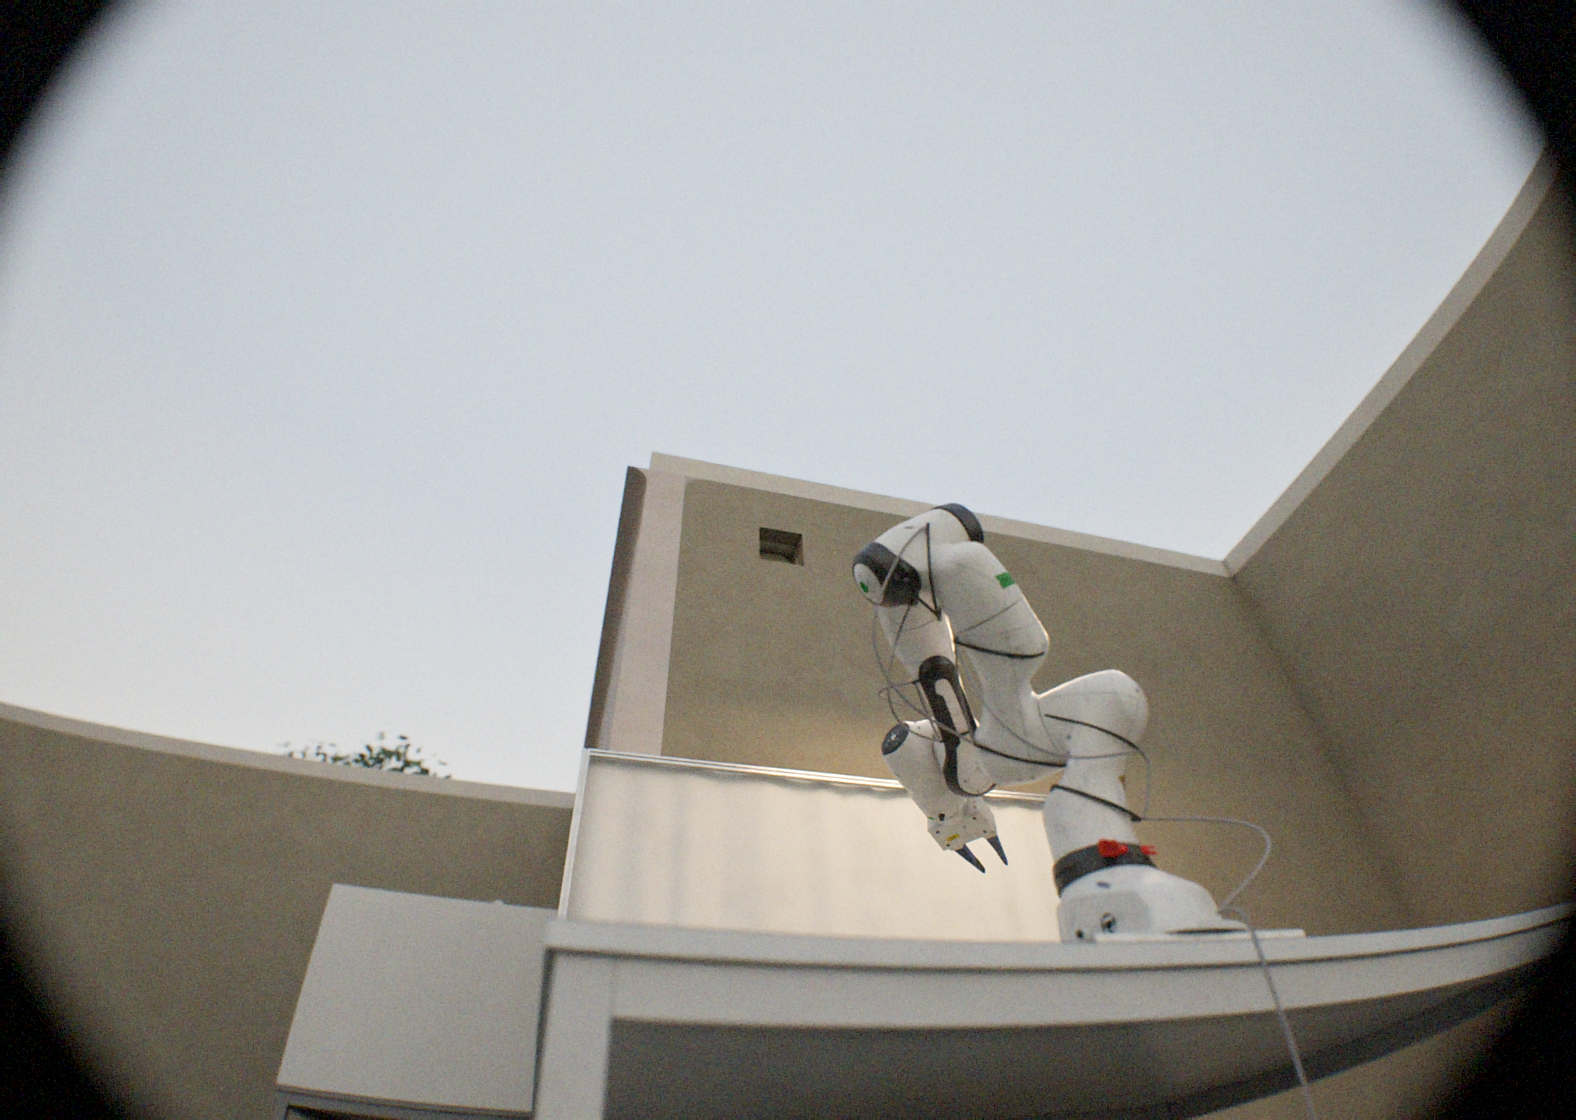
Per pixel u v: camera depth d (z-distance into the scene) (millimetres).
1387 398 2926
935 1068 1038
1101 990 669
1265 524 3509
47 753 4353
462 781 5131
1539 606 2206
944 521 1144
